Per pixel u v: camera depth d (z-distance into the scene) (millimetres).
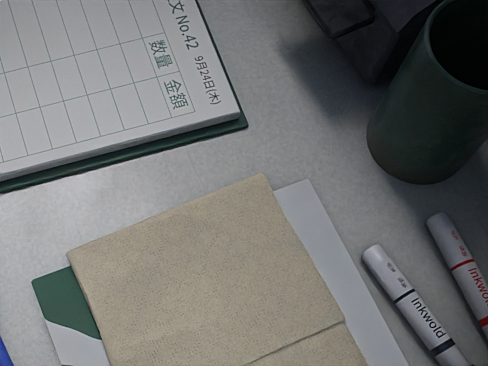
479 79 429
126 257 423
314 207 443
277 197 445
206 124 460
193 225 431
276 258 428
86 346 414
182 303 418
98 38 477
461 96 365
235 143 463
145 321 414
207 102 460
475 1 383
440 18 389
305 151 461
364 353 412
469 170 456
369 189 452
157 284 422
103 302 411
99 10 485
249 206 438
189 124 455
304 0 434
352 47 466
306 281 424
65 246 440
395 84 412
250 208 438
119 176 456
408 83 393
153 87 464
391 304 426
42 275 433
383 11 421
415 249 438
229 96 462
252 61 484
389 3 416
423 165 431
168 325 413
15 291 430
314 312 418
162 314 416
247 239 431
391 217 445
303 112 471
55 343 415
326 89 477
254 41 490
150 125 455
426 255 437
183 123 455
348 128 467
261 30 493
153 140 459
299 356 408
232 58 485
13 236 442
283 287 421
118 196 451
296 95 475
